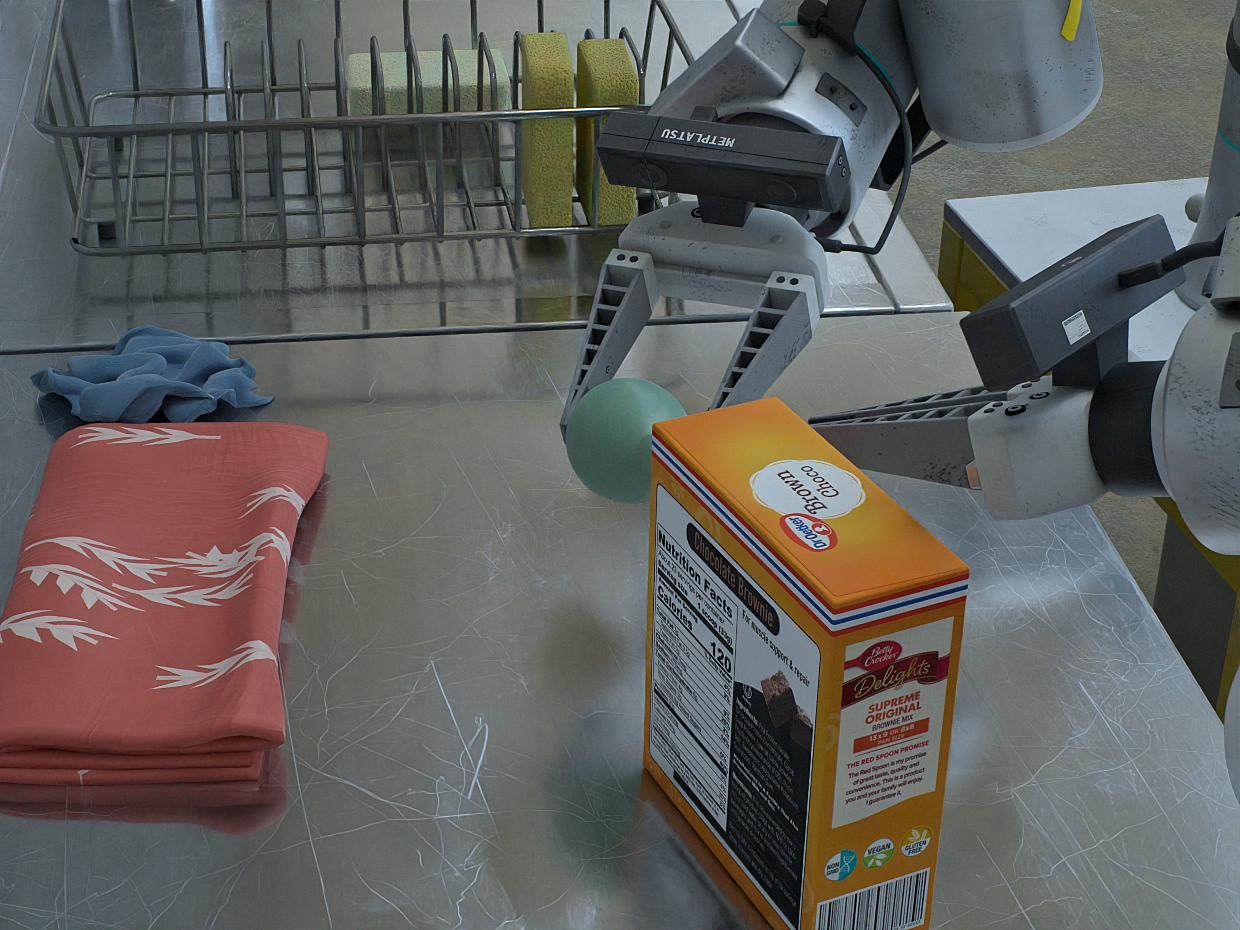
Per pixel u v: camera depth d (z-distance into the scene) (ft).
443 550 3.929
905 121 3.862
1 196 5.258
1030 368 2.749
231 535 3.819
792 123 3.857
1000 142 4.007
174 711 3.381
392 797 3.337
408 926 3.094
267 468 3.993
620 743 3.460
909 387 4.483
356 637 3.694
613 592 3.824
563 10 6.475
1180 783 3.399
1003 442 2.852
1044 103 3.953
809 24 3.939
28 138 5.568
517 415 4.355
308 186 5.157
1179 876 3.214
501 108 5.580
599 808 3.323
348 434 4.279
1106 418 2.858
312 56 6.109
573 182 5.266
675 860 3.225
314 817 3.293
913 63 4.047
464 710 3.526
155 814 3.293
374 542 3.948
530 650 3.671
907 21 3.957
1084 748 3.470
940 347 4.637
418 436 4.277
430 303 4.772
